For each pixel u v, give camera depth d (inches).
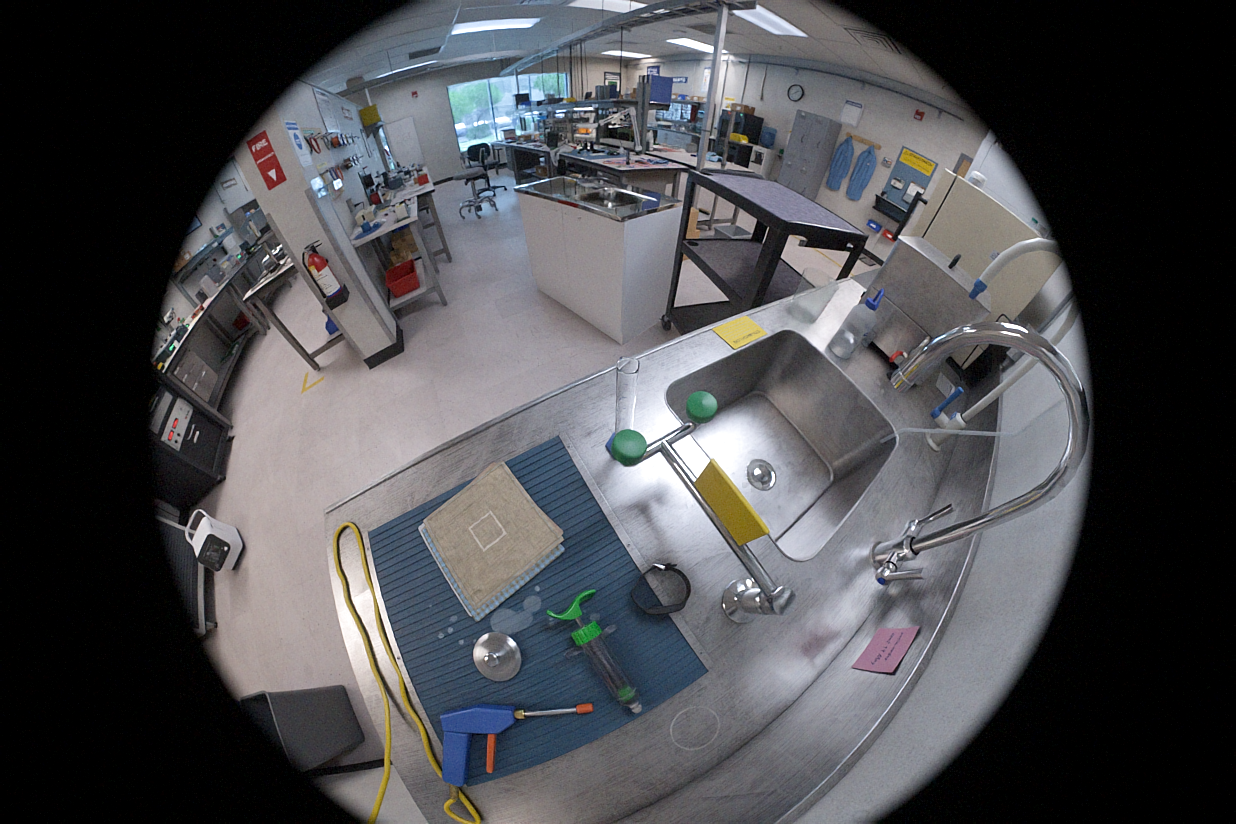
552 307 81.90
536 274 80.79
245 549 37.27
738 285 45.89
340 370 69.06
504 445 18.49
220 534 30.88
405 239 87.65
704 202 146.91
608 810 7.43
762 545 15.43
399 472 16.98
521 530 15.27
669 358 22.95
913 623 8.84
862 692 7.69
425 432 58.65
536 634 12.59
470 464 17.67
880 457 20.53
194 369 39.11
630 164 79.79
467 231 118.96
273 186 23.19
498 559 14.33
